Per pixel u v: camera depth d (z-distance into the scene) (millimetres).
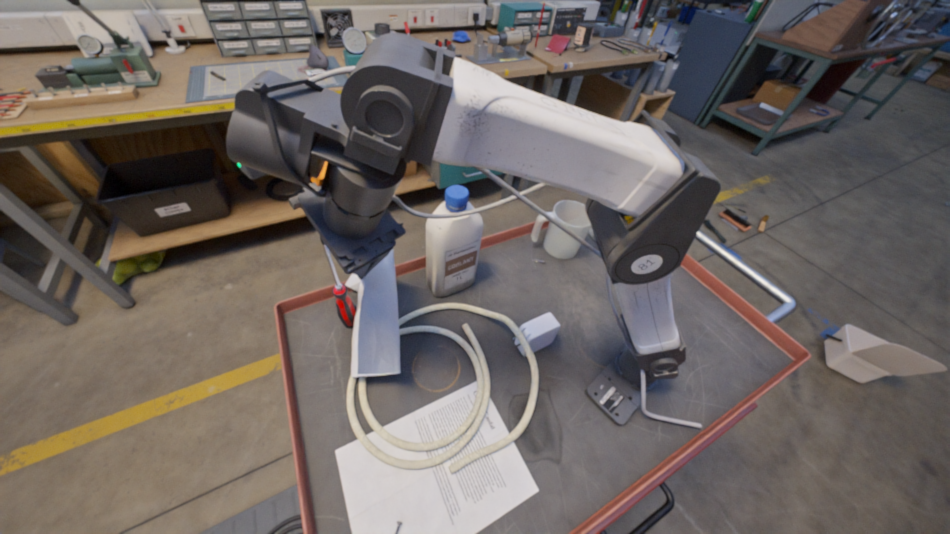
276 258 1814
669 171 239
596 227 330
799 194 2645
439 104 203
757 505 1187
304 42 1498
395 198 348
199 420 1248
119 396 1285
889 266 2125
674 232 266
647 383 534
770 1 2668
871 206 2598
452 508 432
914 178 2965
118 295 1479
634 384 545
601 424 517
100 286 1416
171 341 1451
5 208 1100
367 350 400
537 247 779
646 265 296
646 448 498
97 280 1393
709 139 3218
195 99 1124
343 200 270
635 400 536
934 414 1467
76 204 1743
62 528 1020
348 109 205
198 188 1531
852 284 1989
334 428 487
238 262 1777
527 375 563
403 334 594
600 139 232
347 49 1292
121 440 1187
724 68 3085
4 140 996
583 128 229
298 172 243
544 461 477
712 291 723
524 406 527
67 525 1025
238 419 1260
